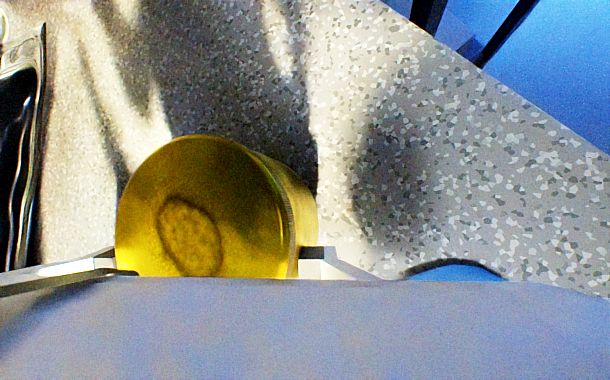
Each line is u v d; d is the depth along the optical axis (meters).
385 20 0.118
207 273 0.082
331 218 0.120
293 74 0.132
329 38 0.127
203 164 0.085
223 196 0.081
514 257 0.097
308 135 0.127
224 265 0.080
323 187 0.123
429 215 0.107
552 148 0.095
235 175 0.080
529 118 0.098
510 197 0.099
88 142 0.180
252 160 0.079
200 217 0.084
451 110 0.107
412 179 0.110
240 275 0.078
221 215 0.081
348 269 0.075
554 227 0.094
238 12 0.145
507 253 0.098
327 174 0.122
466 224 0.103
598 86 0.777
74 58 0.191
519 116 0.099
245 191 0.079
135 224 0.093
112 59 0.177
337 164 0.121
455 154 0.105
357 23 0.122
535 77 0.830
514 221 0.098
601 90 0.775
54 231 0.185
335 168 0.121
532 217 0.096
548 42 0.825
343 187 0.120
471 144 0.104
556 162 0.095
